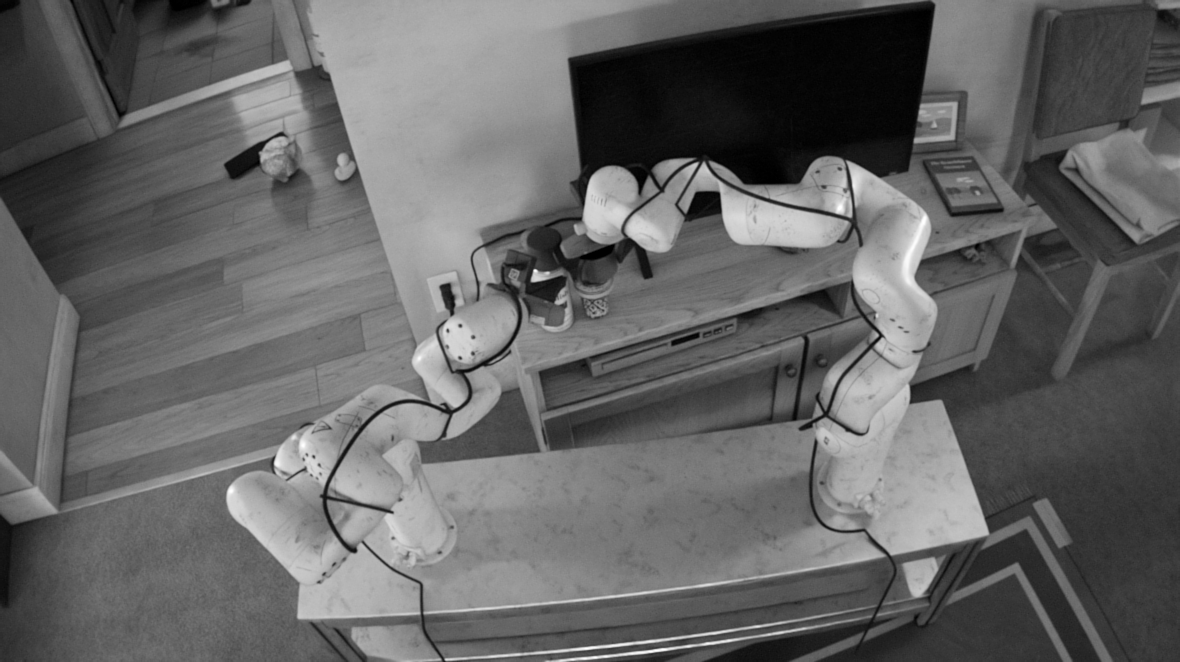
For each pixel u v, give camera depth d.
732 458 1.633
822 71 1.616
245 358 2.491
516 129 1.784
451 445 2.240
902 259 1.114
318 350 2.490
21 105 3.171
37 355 2.304
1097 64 1.923
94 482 2.218
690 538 1.530
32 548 2.071
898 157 1.835
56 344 2.446
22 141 3.284
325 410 2.343
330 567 1.055
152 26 4.135
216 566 2.031
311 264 2.736
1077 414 2.127
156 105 3.536
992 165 2.304
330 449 1.068
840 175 1.157
